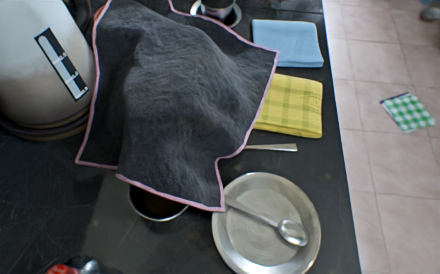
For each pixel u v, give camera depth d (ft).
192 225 1.324
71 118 1.471
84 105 1.480
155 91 1.270
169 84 1.295
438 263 3.771
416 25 6.017
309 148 1.551
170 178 1.199
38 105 1.331
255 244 1.295
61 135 1.477
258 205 1.381
